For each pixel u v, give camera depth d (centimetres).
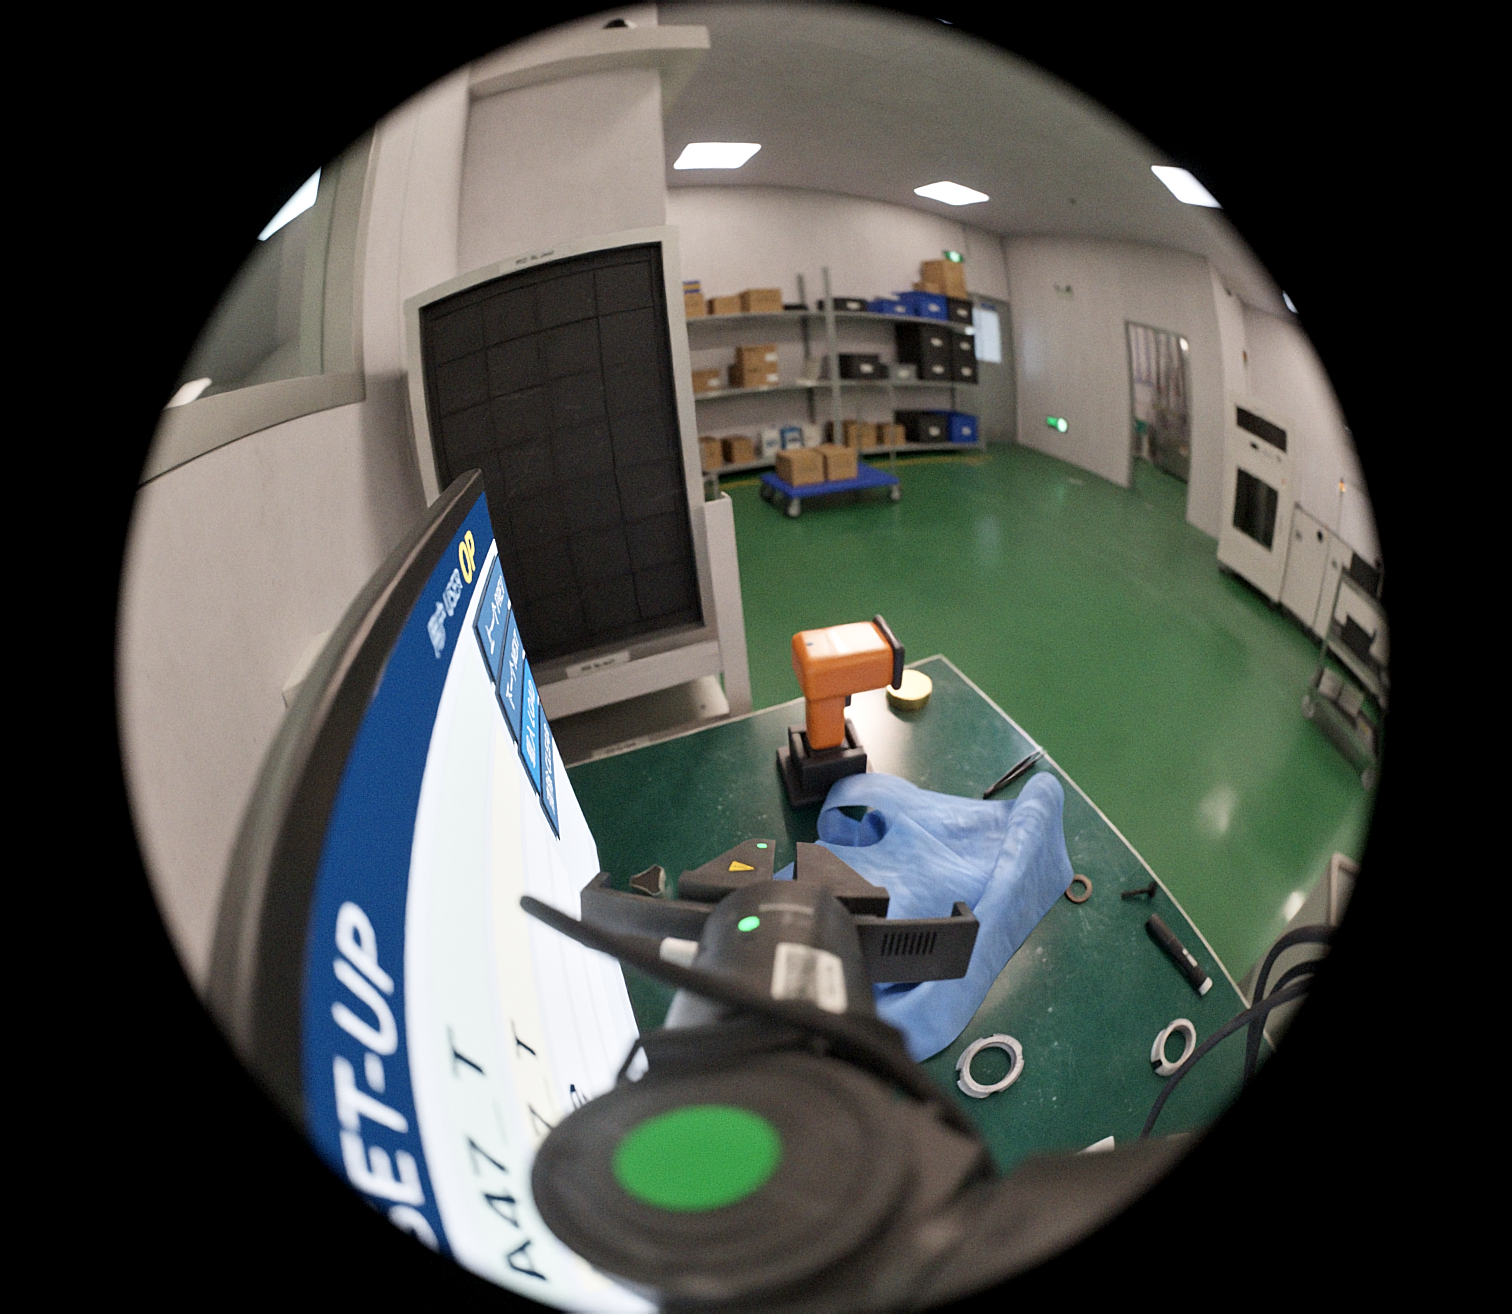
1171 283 243.8
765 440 481.5
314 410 28.2
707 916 17.3
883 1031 7.2
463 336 45.6
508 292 45.0
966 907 18.0
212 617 15.0
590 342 52.6
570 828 31.5
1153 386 572.4
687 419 59.8
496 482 56.9
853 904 18.1
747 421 504.8
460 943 9.7
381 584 11.2
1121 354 380.2
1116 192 163.0
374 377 43.3
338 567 36.6
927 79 107.9
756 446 521.2
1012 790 53.8
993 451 558.8
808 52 97.6
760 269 422.7
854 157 271.5
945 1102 6.1
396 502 54.7
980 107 124.8
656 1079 6.9
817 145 249.3
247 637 19.7
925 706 67.8
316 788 5.9
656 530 67.6
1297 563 179.5
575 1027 15.6
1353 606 115.6
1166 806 125.5
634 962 8.3
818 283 446.4
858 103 160.8
